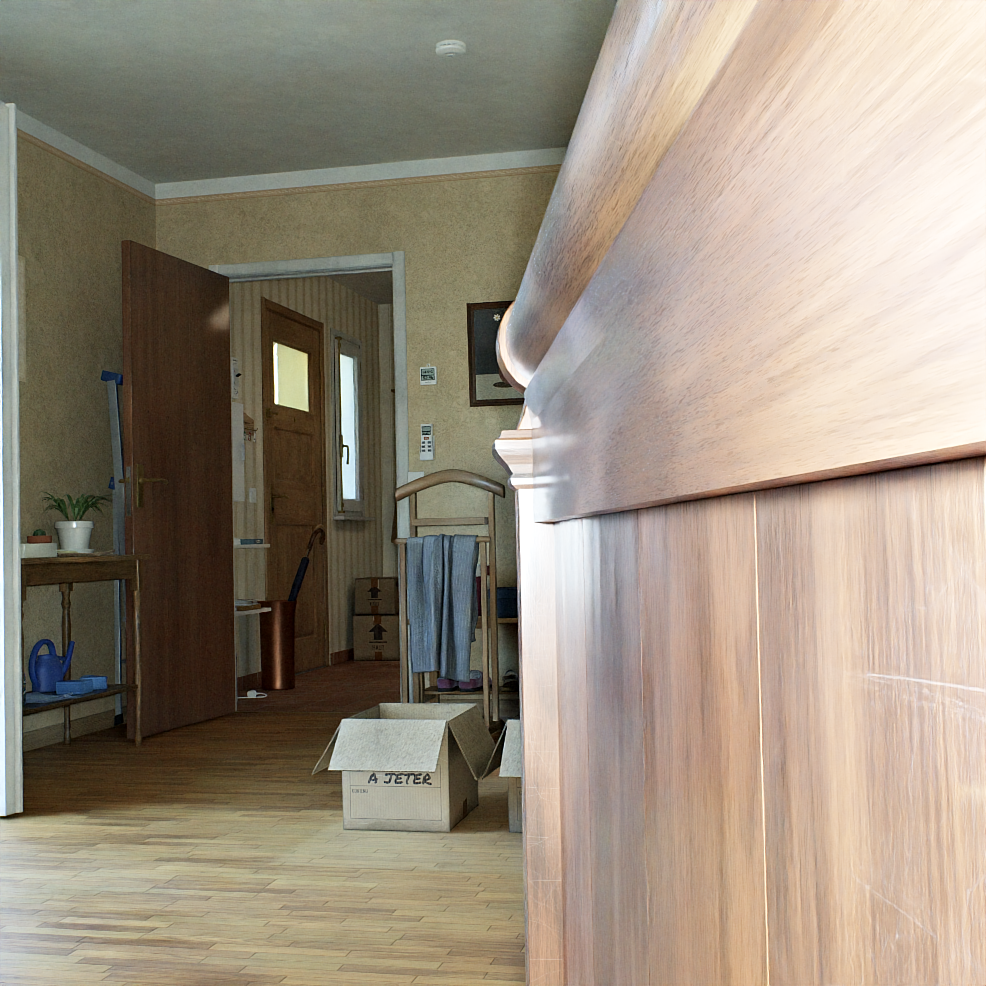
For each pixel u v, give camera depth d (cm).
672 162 40.8
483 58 470.9
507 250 584.7
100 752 501.6
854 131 25.0
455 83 496.1
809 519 34.2
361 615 864.0
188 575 569.9
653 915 60.6
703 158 37.3
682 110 40.3
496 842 338.8
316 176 606.3
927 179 21.4
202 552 582.0
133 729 527.5
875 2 23.7
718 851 46.1
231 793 413.3
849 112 25.3
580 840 91.4
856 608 30.5
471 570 514.6
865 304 24.6
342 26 438.9
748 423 33.9
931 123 21.2
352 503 882.5
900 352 22.8
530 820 106.3
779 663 37.4
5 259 388.2
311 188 606.7
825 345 27.2
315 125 542.4
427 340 592.0
